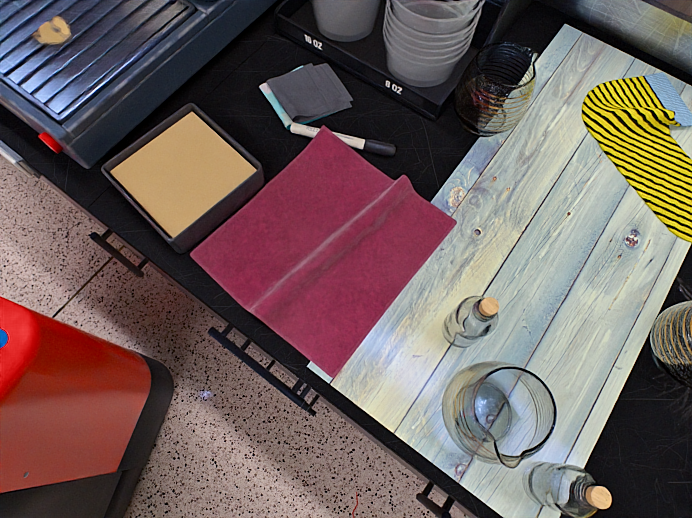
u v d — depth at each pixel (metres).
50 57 0.500
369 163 0.543
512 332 0.467
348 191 0.529
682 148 0.554
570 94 0.585
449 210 0.520
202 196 0.492
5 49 0.503
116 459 1.019
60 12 0.526
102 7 0.528
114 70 0.491
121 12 0.524
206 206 0.488
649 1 0.569
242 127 0.566
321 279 0.485
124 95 0.500
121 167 0.506
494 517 0.404
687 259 0.499
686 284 0.488
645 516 0.404
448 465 0.419
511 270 0.493
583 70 0.601
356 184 0.532
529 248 0.503
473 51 0.604
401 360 0.456
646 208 0.522
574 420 0.434
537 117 0.571
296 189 0.530
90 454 0.901
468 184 0.533
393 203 0.505
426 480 0.973
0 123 0.569
